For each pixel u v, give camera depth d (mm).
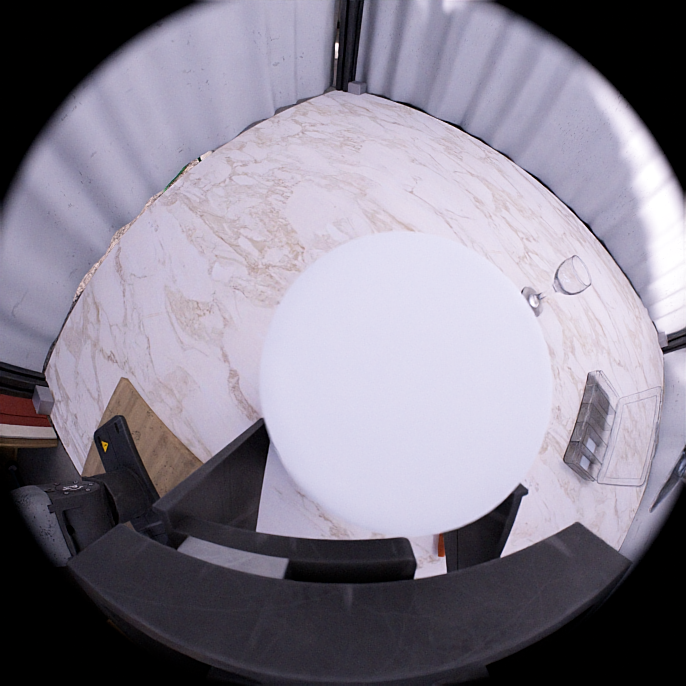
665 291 261
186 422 237
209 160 348
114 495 136
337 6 194
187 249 293
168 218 308
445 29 193
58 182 127
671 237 171
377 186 340
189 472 209
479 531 50
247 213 312
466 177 370
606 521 206
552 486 235
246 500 75
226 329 268
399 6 169
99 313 260
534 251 336
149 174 278
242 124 367
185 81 188
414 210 331
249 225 307
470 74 285
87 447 206
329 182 336
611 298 339
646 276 312
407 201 335
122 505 139
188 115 255
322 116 402
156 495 191
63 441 197
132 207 287
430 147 389
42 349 215
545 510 225
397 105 447
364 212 322
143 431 214
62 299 233
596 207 337
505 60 196
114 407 216
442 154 386
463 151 400
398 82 396
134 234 298
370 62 363
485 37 167
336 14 221
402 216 325
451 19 157
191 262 288
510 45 151
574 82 129
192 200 318
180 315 268
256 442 94
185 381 249
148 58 100
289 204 320
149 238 297
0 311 98
